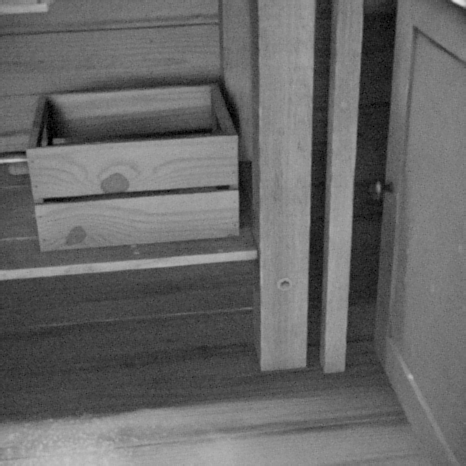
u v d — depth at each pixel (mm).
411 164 1241
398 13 1220
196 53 1890
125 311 1795
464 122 1029
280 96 1339
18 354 1664
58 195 1457
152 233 1514
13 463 1388
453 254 1101
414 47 1182
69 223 1485
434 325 1198
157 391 1549
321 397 1522
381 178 2103
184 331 1722
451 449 1169
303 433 1437
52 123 1695
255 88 1367
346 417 1471
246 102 1847
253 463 1375
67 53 1853
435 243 1166
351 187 1405
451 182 1088
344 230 1443
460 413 1123
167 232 1517
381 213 2144
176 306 1808
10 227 1594
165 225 1510
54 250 1508
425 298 1227
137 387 1561
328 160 1403
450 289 1122
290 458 1383
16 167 1802
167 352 1658
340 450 1397
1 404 1526
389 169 1325
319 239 2067
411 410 1313
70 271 1463
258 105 1350
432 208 1167
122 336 1712
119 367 1618
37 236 1559
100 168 1443
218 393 1539
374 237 2070
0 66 1848
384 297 1412
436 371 1205
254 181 1469
